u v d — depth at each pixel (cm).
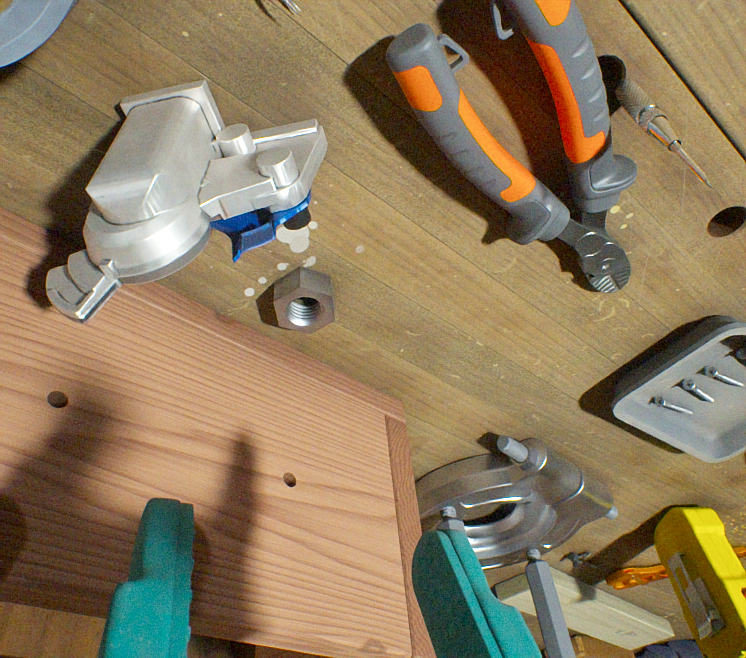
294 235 29.6
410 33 21.5
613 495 51.8
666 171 28.8
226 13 22.3
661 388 41.0
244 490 26.8
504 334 36.1
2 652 47.1
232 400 29.5
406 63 21.2
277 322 33.7
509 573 62.0
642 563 63.2
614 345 37.7
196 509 24.6
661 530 55.2
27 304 25.0
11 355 23.2
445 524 43.3
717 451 44.7
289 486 29.5
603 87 23.5
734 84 26.0
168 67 23.4
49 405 23.0
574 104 23.4
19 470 20.9
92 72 23.3
